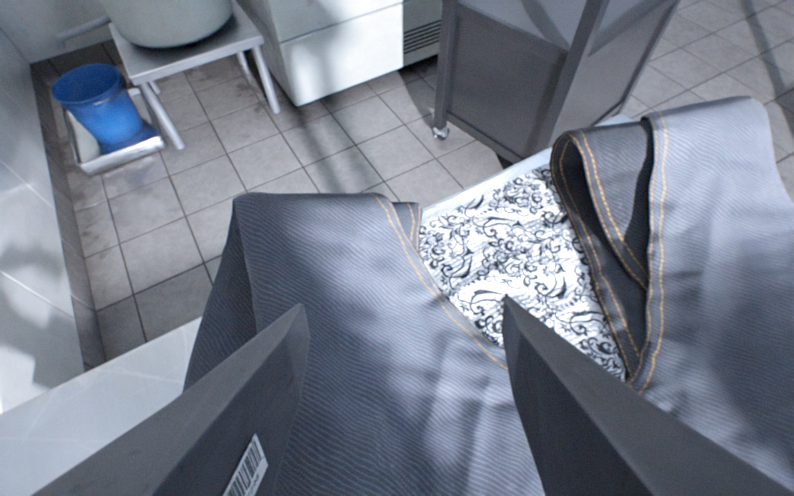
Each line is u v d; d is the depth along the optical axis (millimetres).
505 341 97
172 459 55
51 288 1003
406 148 1479
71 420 183
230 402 66
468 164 1429
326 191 1380
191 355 184
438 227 233
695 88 1615
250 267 184
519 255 221
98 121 1384
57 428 181
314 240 192
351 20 1401
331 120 1572
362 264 196
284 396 86
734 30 1820
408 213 211
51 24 1597
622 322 196
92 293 1194
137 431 61
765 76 1643
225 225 1315
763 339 181
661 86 1627
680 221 207
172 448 57
